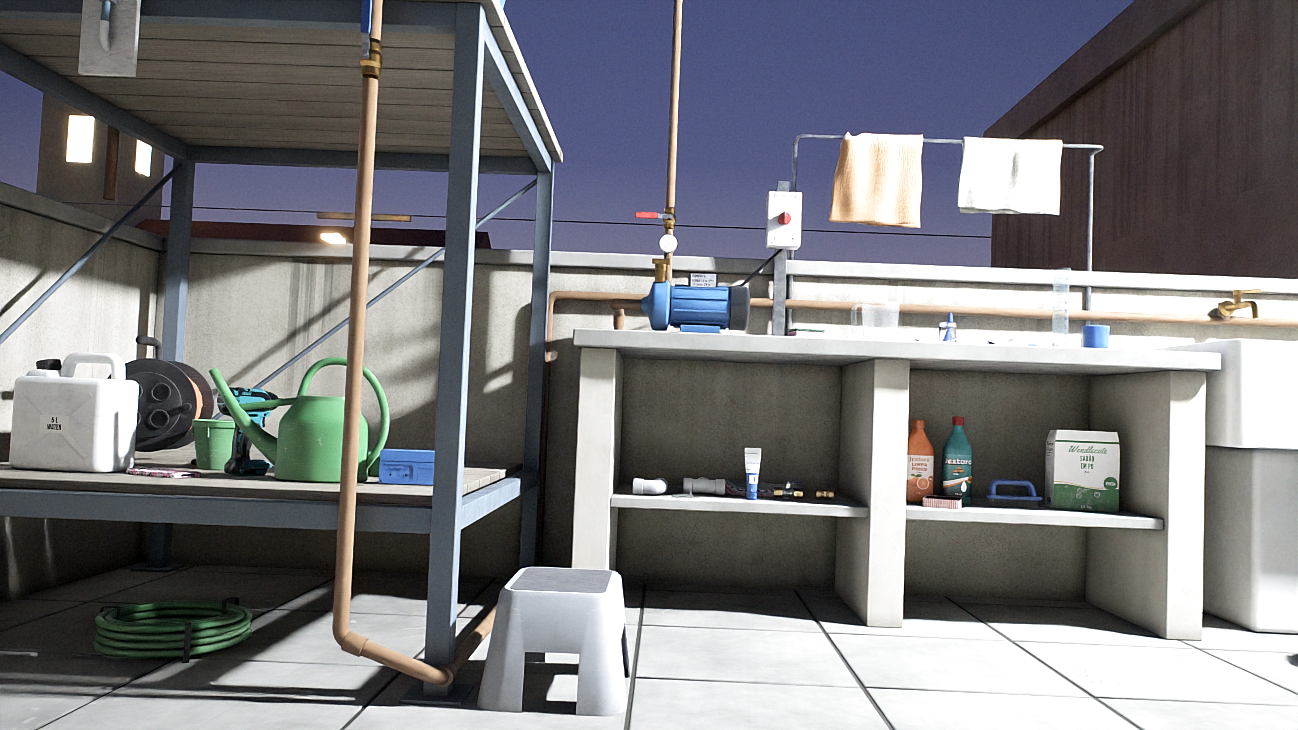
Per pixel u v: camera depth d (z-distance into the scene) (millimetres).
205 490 1943
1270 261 4236
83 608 2511
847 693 2020
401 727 1701
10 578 2573
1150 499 2764
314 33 2130
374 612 2598
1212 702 2067
